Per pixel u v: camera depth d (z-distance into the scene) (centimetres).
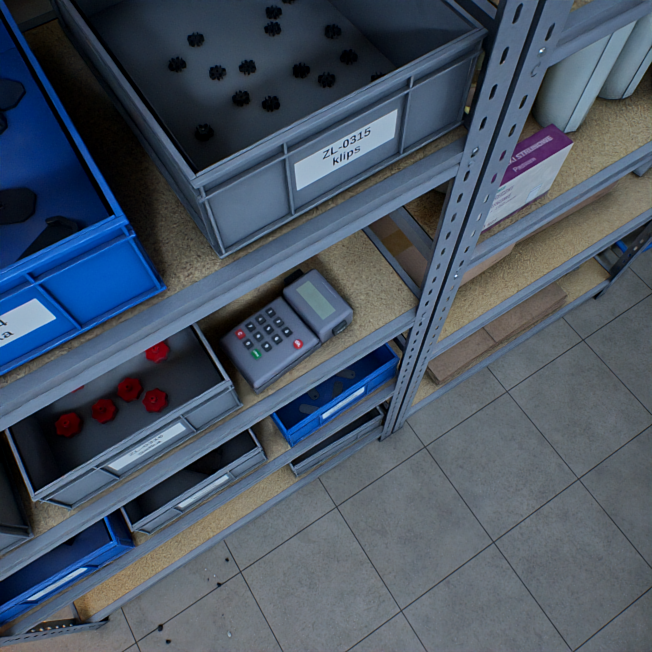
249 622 158.5
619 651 153.5
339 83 61.7
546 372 187.0
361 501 171.4
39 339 48.4
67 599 114.7
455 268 86.9
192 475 123.4
